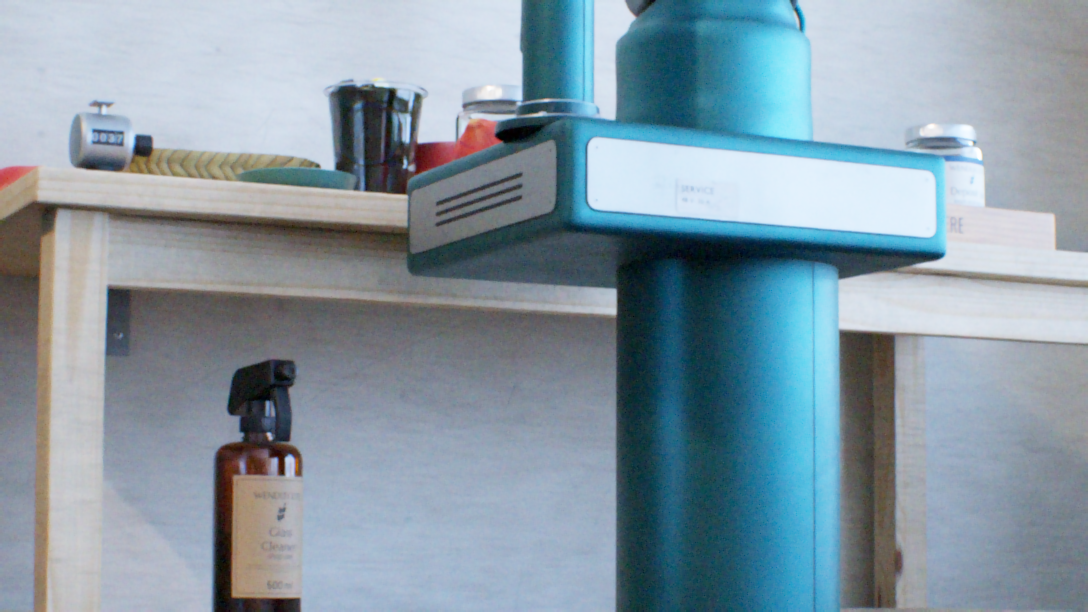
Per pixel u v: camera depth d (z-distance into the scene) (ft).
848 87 8.627
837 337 5.580
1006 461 8.802
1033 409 8.888
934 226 5.424
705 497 5.339
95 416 5.649
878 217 5.352
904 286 6.886
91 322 5.668
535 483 7.853
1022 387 8.873
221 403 7.359
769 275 5.403
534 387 7.888
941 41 8.857
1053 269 7.039
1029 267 6.995
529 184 5.152
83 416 5.635
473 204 5.428
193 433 7.305
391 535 7.587
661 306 5.442
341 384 7.559
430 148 7.000
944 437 8.674
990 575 8.714
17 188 5.767
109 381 7.192
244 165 6.726
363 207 5.986
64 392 5.618
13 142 7.120
